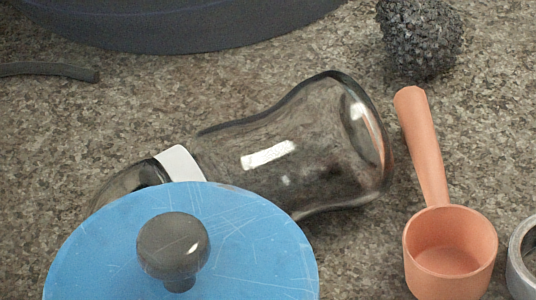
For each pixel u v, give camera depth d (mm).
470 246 547
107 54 660
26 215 583
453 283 511
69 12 632
